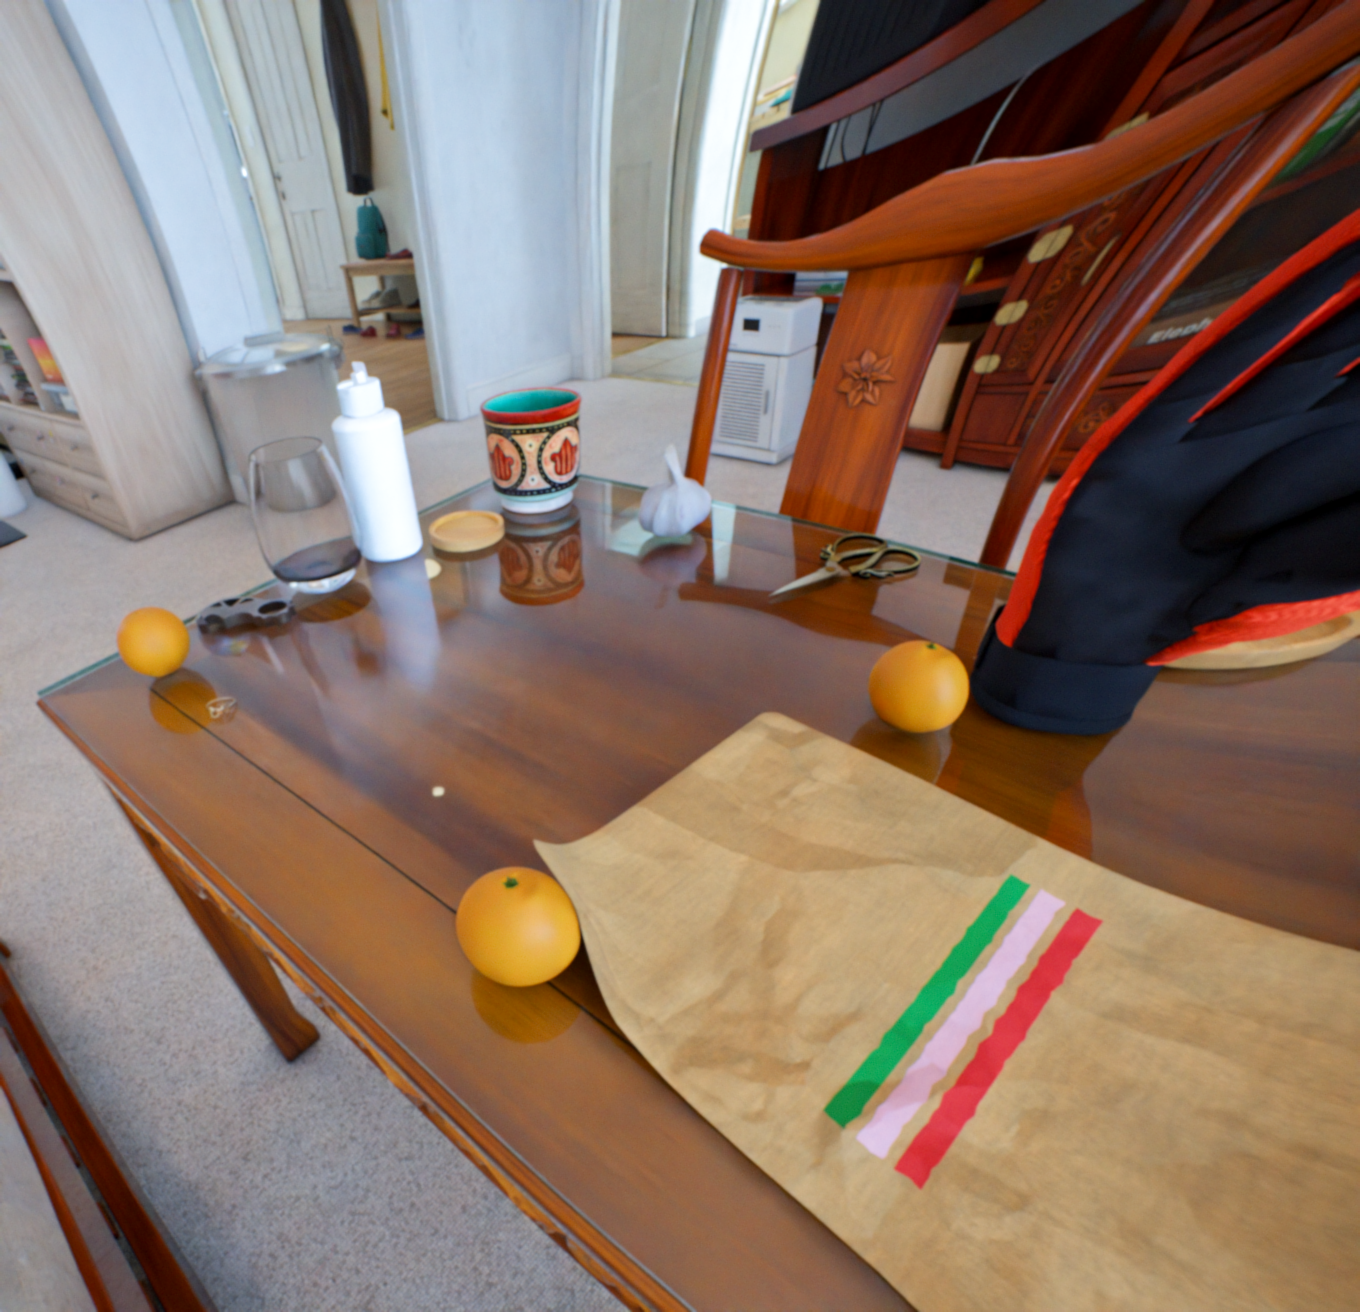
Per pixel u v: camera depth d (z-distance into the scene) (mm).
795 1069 261
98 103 1846
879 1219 219
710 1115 251
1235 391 290
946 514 1847
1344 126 1669
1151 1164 228
